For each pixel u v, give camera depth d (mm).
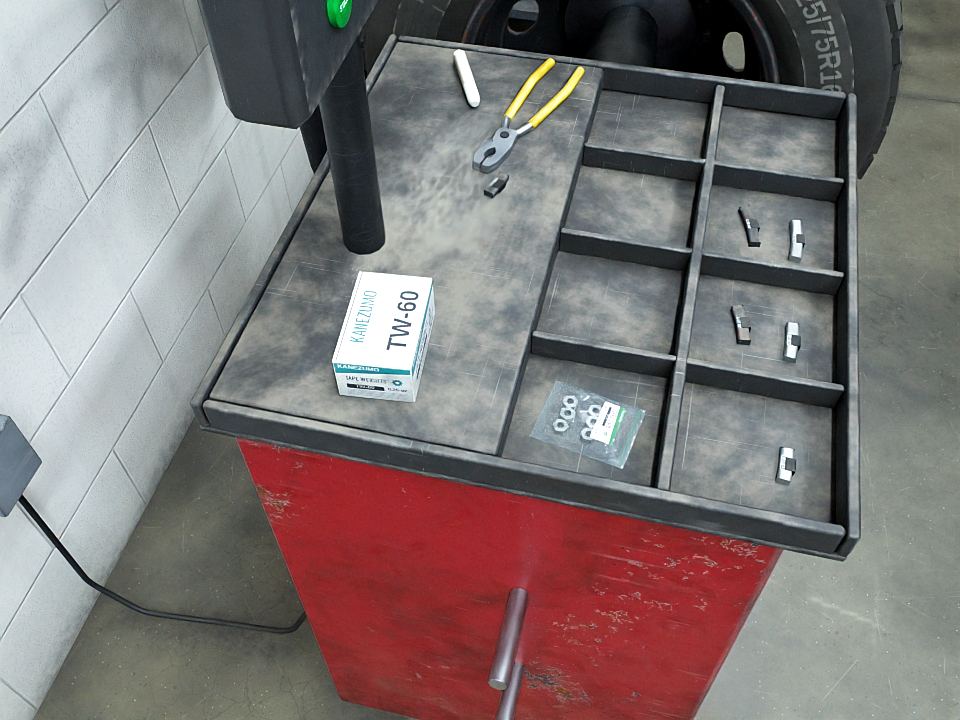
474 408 823
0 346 1299
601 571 931
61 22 1302
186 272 1785
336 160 854
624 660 1094
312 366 855
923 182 2364
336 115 810
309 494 953
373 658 1303
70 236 1410
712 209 1033
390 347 803
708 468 823
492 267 932
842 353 875
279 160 2116
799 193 1039
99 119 1428
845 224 971
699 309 941
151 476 1795
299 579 1140
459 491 873
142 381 1697
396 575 1060
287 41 555
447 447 797
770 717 1536
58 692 1575
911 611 1649
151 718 1546
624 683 1150
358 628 1224
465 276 924
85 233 1446
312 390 838
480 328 882
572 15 1387
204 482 1831
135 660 1608
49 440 1452
